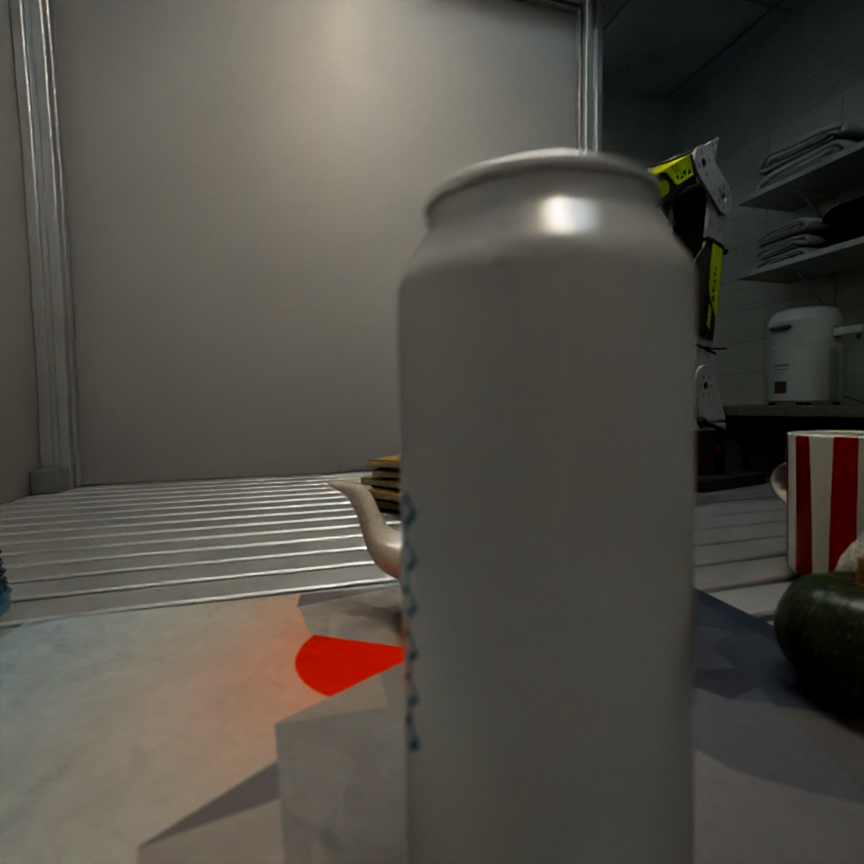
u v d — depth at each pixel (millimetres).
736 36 2280
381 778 171
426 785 104
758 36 2285
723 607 308
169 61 860
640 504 89
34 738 197
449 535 96
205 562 418
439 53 991
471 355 91
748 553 417
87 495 749
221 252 894
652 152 2734
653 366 89
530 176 92
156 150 859
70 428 810
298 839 148
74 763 182
